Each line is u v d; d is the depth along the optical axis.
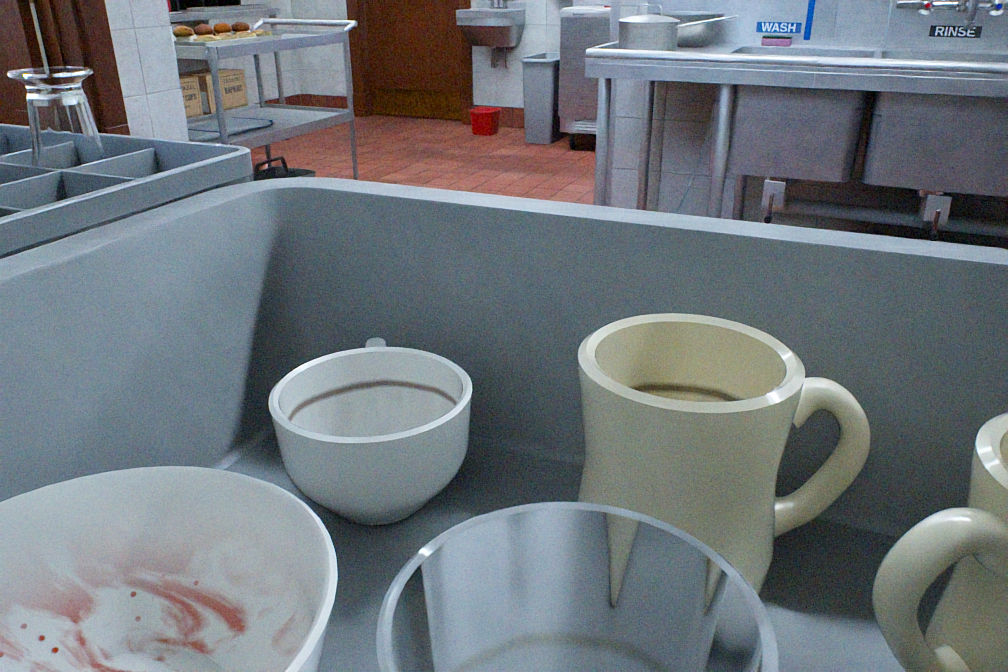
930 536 0.239
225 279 0.423
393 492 0.347
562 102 5.425
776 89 2.340
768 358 0.328
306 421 0.398
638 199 3.169
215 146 0.699
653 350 0.353
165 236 0.387
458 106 6.606
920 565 0.237
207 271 0.412
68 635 0.295
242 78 5.758
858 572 0.349
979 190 2.241
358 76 6.772
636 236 0.386
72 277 0.343
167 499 0.311
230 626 0.300
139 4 2.599
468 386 0.374
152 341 0.382
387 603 0.165
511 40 5.980
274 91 6.770
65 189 0.646
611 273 0.395
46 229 0.518
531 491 0.403
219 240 0.419
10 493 0.321
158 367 0.385
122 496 0.308
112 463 0.364
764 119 2.385
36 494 0.295
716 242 0.372
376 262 0.446
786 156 2.403
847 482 0.327
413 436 0.338
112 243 0.360
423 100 6.707
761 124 2.394
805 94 2.316
